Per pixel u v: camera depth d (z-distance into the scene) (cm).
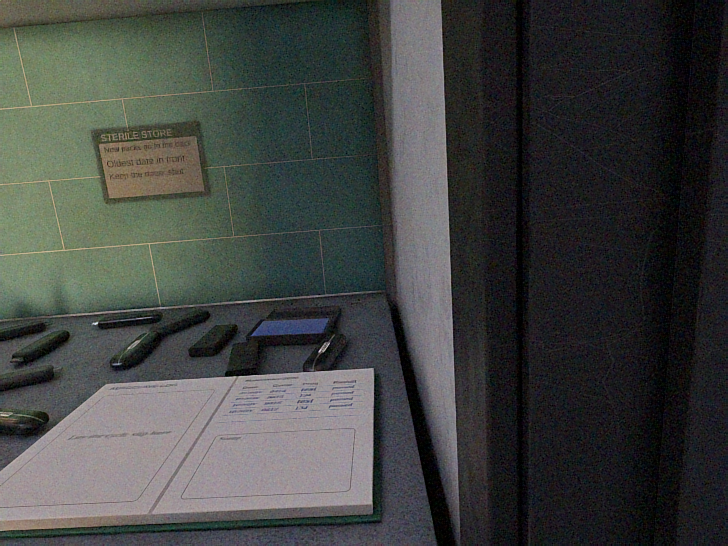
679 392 14.2
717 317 13.2
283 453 37.8
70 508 33.4
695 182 12.9
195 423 43.5
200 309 78.8
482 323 15.4
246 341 64.4
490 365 15.5
